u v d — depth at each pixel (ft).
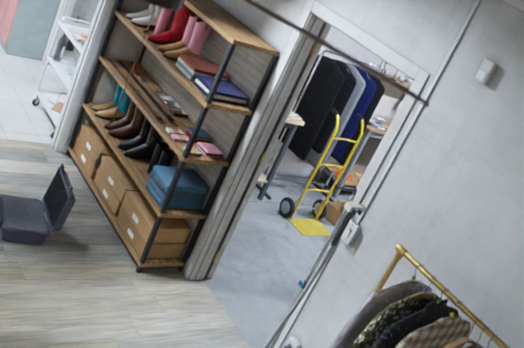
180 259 15.011
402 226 10.663
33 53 22.116
